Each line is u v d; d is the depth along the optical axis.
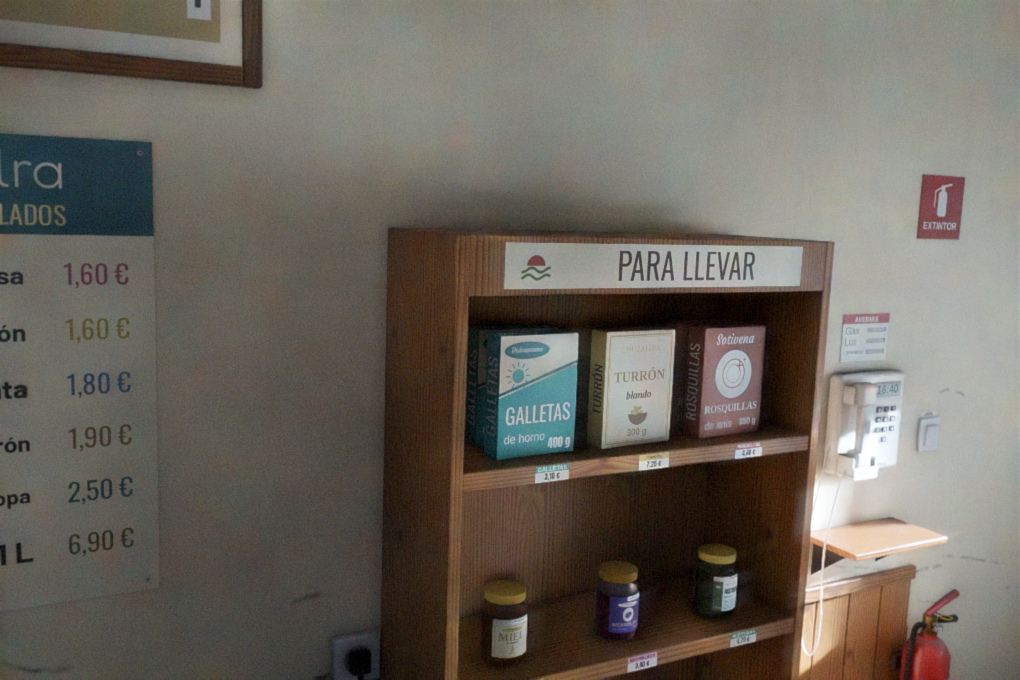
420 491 1.536
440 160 1.656
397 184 1.625
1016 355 2.499
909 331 2.289
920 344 2.315
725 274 1.630
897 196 2.206
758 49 1.953
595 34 1.768
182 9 1.414
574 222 1.803
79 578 1.466
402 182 1.629
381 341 1.651
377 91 1.586
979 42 2.265
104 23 1.368
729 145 1.952
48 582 1.445
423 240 1.490
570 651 1.663
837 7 2.039
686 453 1.650
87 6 1.354
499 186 1.717
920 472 2.381
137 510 1.493
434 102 1.636
